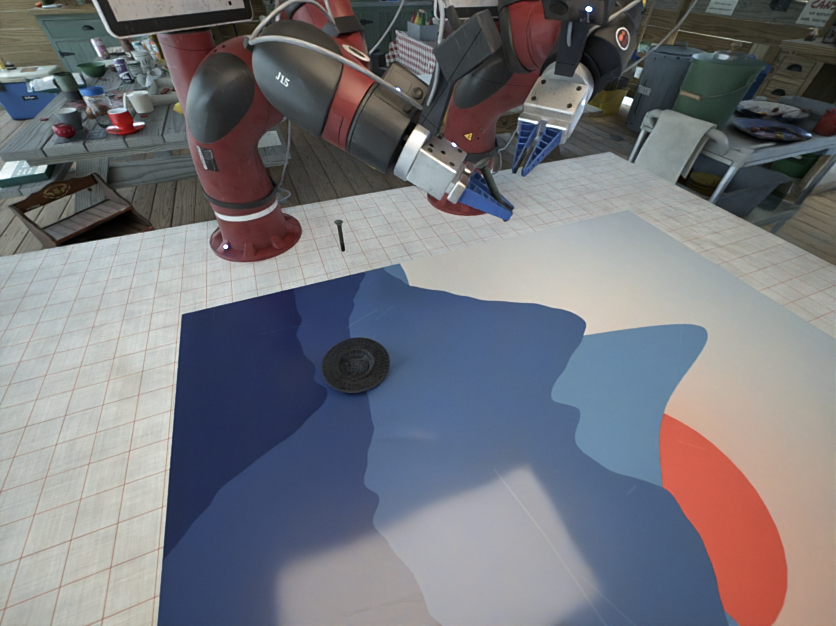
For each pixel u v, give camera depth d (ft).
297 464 1.568
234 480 1.518
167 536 1.370
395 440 1.651
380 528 1.398
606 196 3.367
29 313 2.196
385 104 1.189
